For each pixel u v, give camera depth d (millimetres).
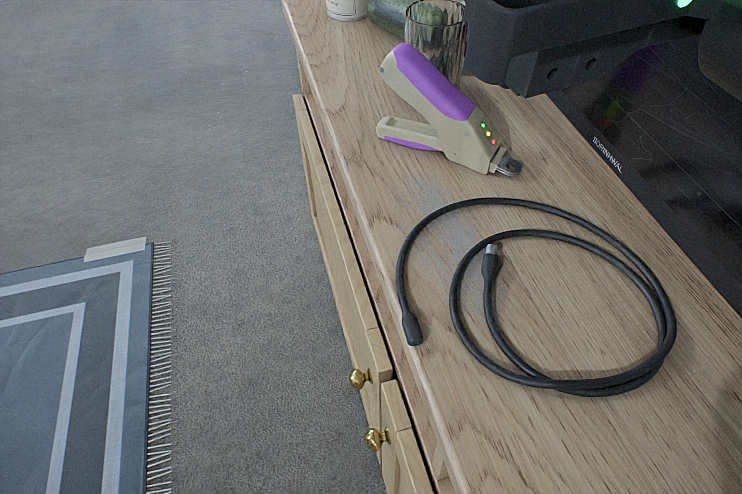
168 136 1483
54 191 1328
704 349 351
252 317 1046
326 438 873
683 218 334
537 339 359
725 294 313
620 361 346
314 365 968
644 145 357
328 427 886
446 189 469
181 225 1233
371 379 590
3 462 852
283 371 961
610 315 372
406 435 481
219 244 1187
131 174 1369
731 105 283
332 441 869
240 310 1059
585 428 316
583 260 408
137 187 1332
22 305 1073
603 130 400
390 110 559
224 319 1044
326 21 713
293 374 957
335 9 704
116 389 938
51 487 823
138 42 1892
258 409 911
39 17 2061
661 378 337
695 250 330
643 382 330
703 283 389
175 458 856
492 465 302
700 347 352
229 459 853
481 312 376
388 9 650
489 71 110
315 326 1028
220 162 1395
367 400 783
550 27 104
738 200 290
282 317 1044
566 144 511
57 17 2057
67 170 1387
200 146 1447
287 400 922
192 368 970
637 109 357
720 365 343
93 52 1847
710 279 322
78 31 1966
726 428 314
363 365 749
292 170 1365
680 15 117
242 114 1552
